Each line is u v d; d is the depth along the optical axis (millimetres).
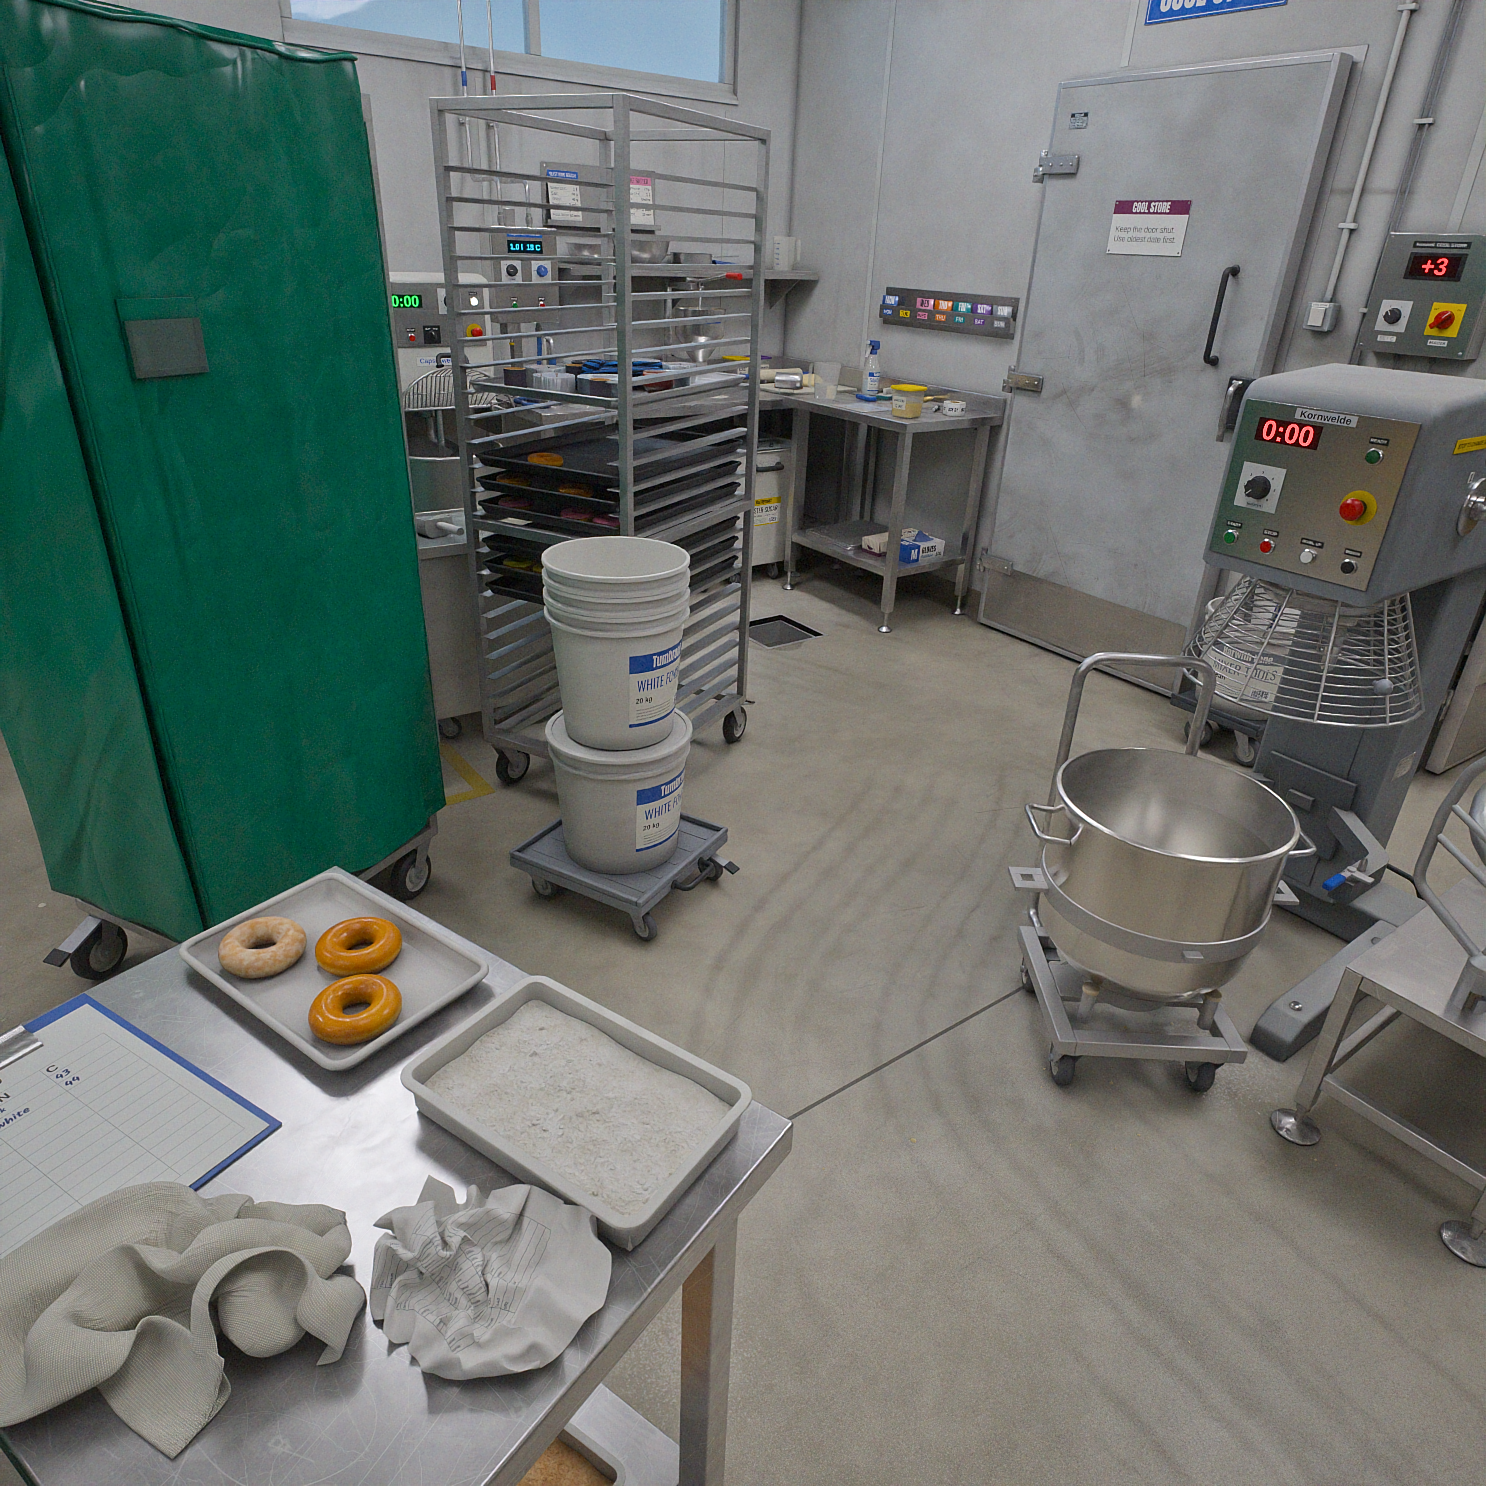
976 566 4482
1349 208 3050
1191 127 3297
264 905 1163
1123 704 3806
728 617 4506
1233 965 1839
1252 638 3202
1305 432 1832
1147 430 3671
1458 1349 1575
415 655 2264
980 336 4285
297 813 2046
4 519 1666
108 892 2008
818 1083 2021
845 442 4956
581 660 2190
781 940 2431
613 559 2376
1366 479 1769
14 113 1334
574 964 2320
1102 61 3579
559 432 4761
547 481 2744
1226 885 1728
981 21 3929
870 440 4857
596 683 2207
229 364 1694
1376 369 1965
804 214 4966
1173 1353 1551
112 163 1460
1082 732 3567
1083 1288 1643
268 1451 668
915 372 4626
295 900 1192
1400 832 3022
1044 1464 1401
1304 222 3127
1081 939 1886
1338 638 2060
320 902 1206
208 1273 703
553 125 2583
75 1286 723
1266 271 3214
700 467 2727
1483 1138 1963
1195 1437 1441
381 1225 799
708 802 3014
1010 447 4182
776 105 4779
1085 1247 1711
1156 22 3394
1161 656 2036
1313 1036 2186
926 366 4564
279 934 1111
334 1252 754
